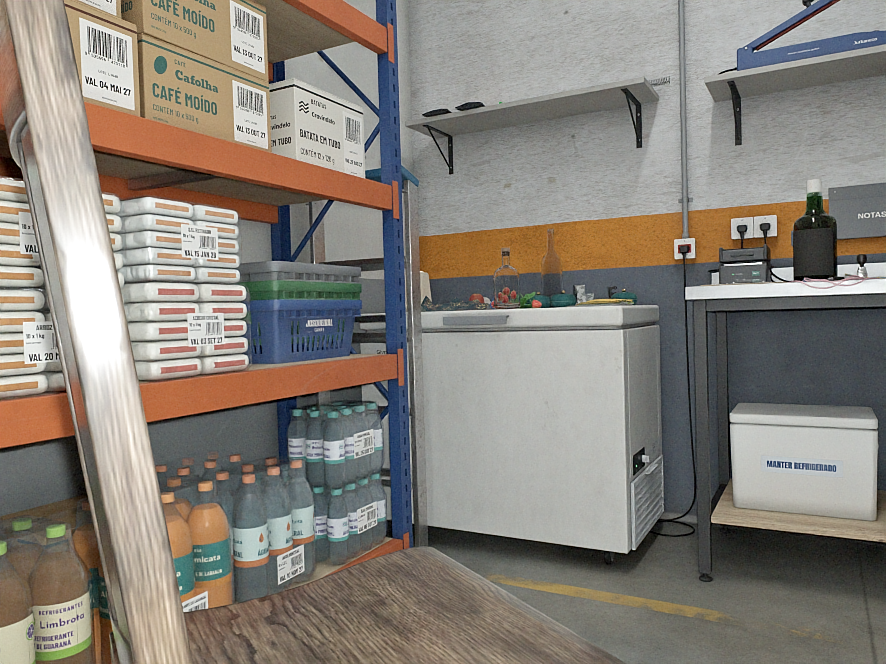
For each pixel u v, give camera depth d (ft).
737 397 8.413
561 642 2.604
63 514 5.107
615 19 8.942
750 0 8.174
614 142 9.009
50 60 1.621
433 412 8.071
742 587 6.701
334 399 8.720
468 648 2.602
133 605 1.718
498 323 7.520
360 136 6.906
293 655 2.676
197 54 4.938
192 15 4.892
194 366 4.793
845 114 7.756
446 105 10.172
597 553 7.752
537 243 9.574
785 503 6.897
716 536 8.208
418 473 7.530
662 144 8.720
